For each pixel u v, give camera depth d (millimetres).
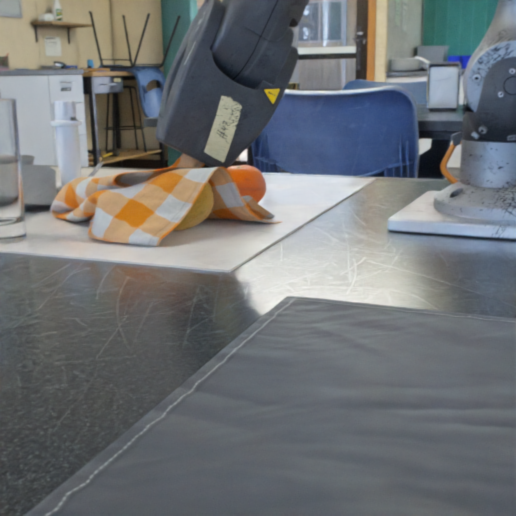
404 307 408
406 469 243
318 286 453
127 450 259
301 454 254
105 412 290
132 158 6959
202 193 598
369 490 232
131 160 6964
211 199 606
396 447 258
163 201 577
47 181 722
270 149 1981
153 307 418
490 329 372
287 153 1950
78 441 267
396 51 6295
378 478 238
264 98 600
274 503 226
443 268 489
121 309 416
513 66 551
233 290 448
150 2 6515
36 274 492
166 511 222
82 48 6326
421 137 1918
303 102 1855
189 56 579
